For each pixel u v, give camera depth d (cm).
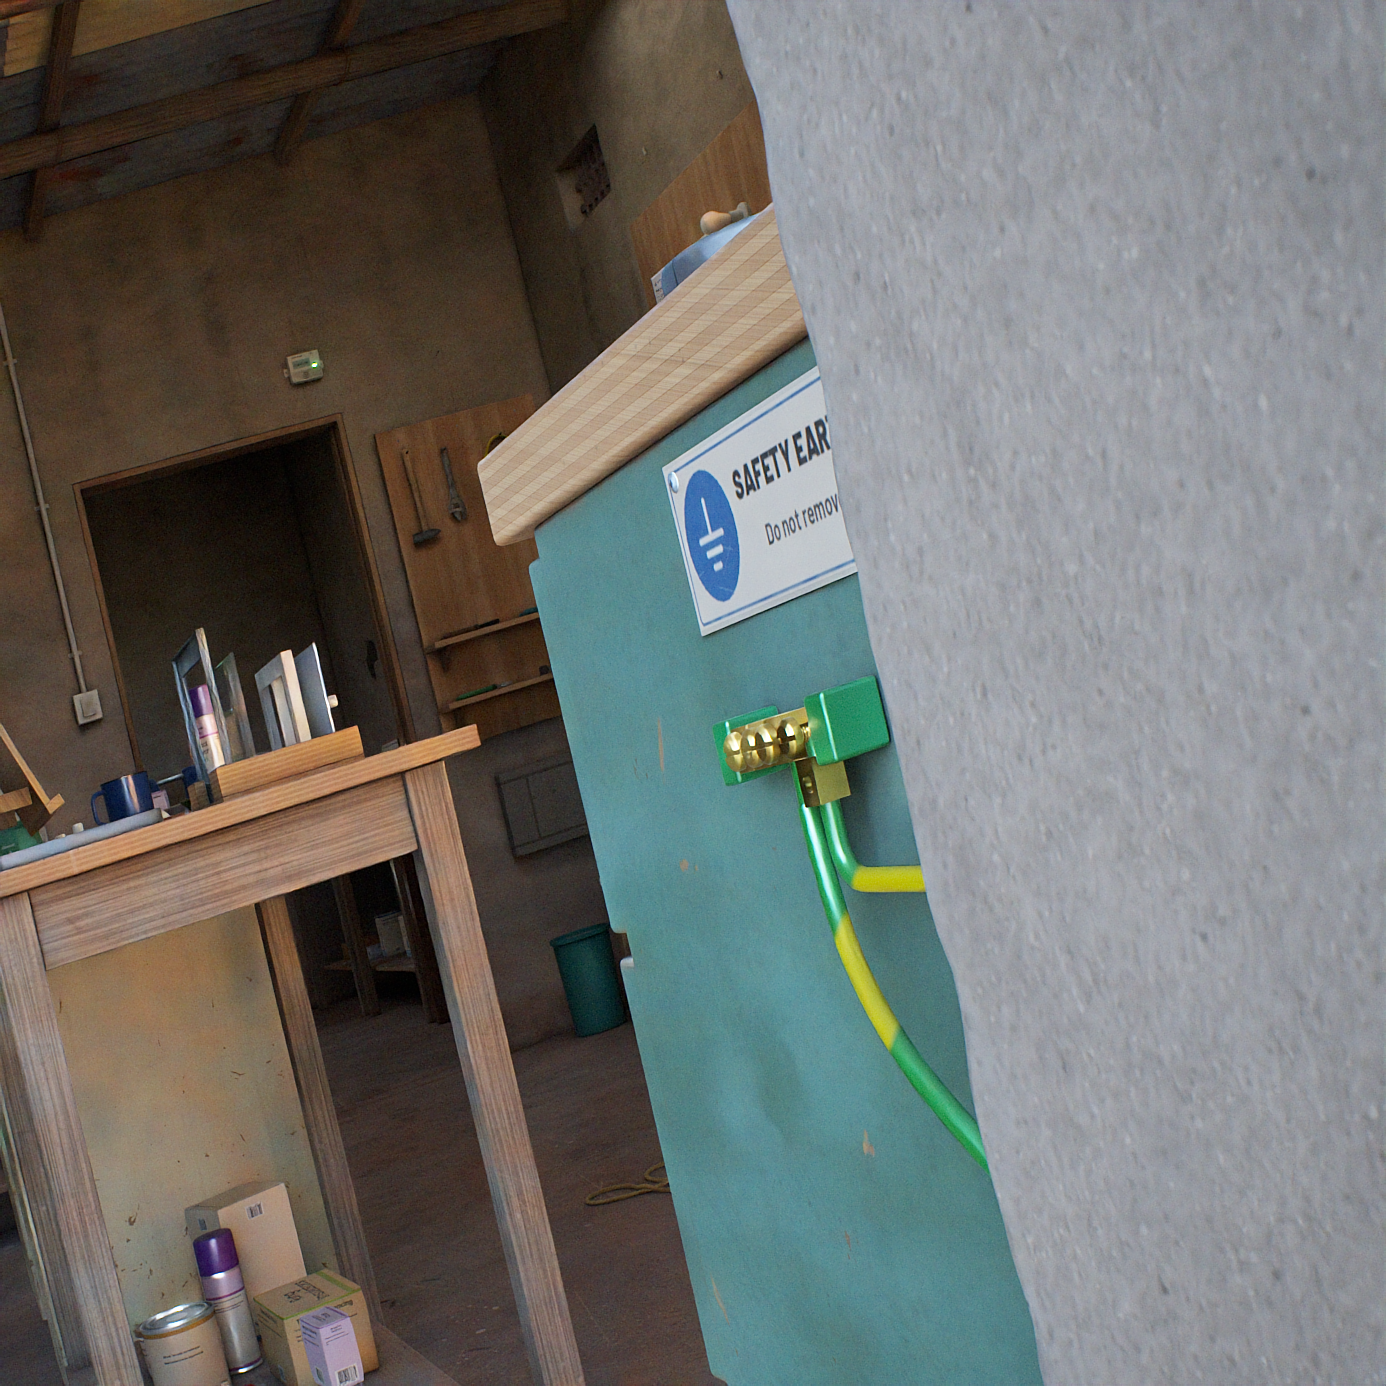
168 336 652.9
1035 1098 18.8
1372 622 13.1
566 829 669.5
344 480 671.1
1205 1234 16.5
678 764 45.2
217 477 1078.7
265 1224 288.5
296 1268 290.3
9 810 238.1
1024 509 16.9
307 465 1042.9
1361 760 13.5
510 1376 304.0
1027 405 16.5
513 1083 210.1
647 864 48.5
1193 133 13.8
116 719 639.9
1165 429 14.9
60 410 642.3
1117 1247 17.9
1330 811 14.0
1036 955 18.2
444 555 666.6
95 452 644.2
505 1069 210.0
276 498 1086.0
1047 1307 19.3
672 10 531.5
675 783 45.6
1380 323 12.4
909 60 17.0
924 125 17.0
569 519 48.4
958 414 17.5
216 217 659.8
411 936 827.9
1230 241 13.7
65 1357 317.9
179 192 657.3
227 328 658.1
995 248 16.4
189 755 1064.2
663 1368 283.5
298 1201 327.9
